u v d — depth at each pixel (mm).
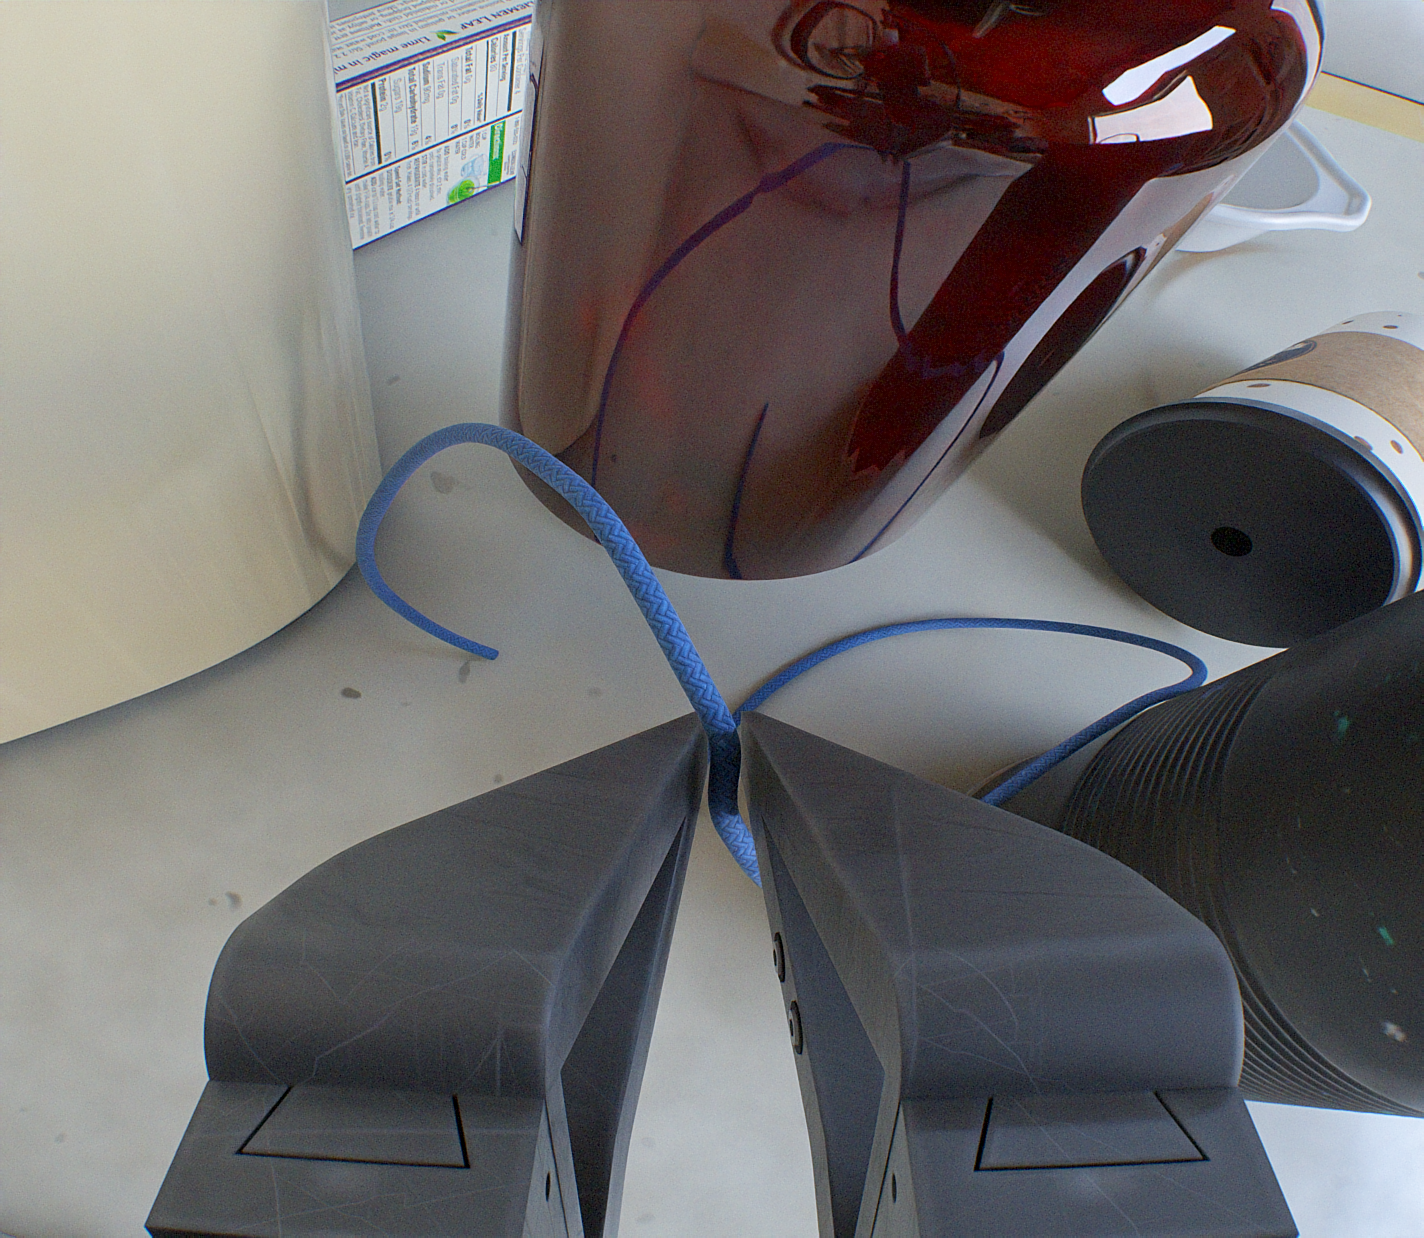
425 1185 62
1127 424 290
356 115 279
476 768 282
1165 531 300
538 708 290
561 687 292
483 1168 64
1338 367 288
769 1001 270
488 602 298
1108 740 230
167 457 183
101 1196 231
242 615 258
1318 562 275
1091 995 69
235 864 264
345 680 285
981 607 318
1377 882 135
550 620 299
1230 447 270
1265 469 267
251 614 261
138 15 106
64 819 262
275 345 181
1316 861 146
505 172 343
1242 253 389
